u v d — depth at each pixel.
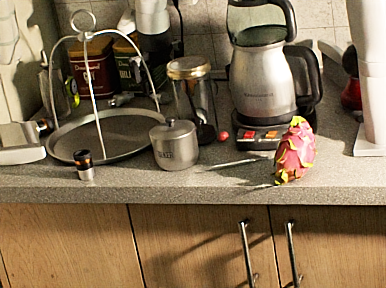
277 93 2.090
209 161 2.088
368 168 1.948
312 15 2.389
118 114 2.375
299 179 1.954
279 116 2.117
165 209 2.095
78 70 2.470
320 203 1.932
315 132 2.129
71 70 2.653
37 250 2.247
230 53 2.496
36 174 2.168
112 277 2.218
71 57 2.461
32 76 2.501
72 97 2.538
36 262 2.263
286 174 1.931
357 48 1.937
